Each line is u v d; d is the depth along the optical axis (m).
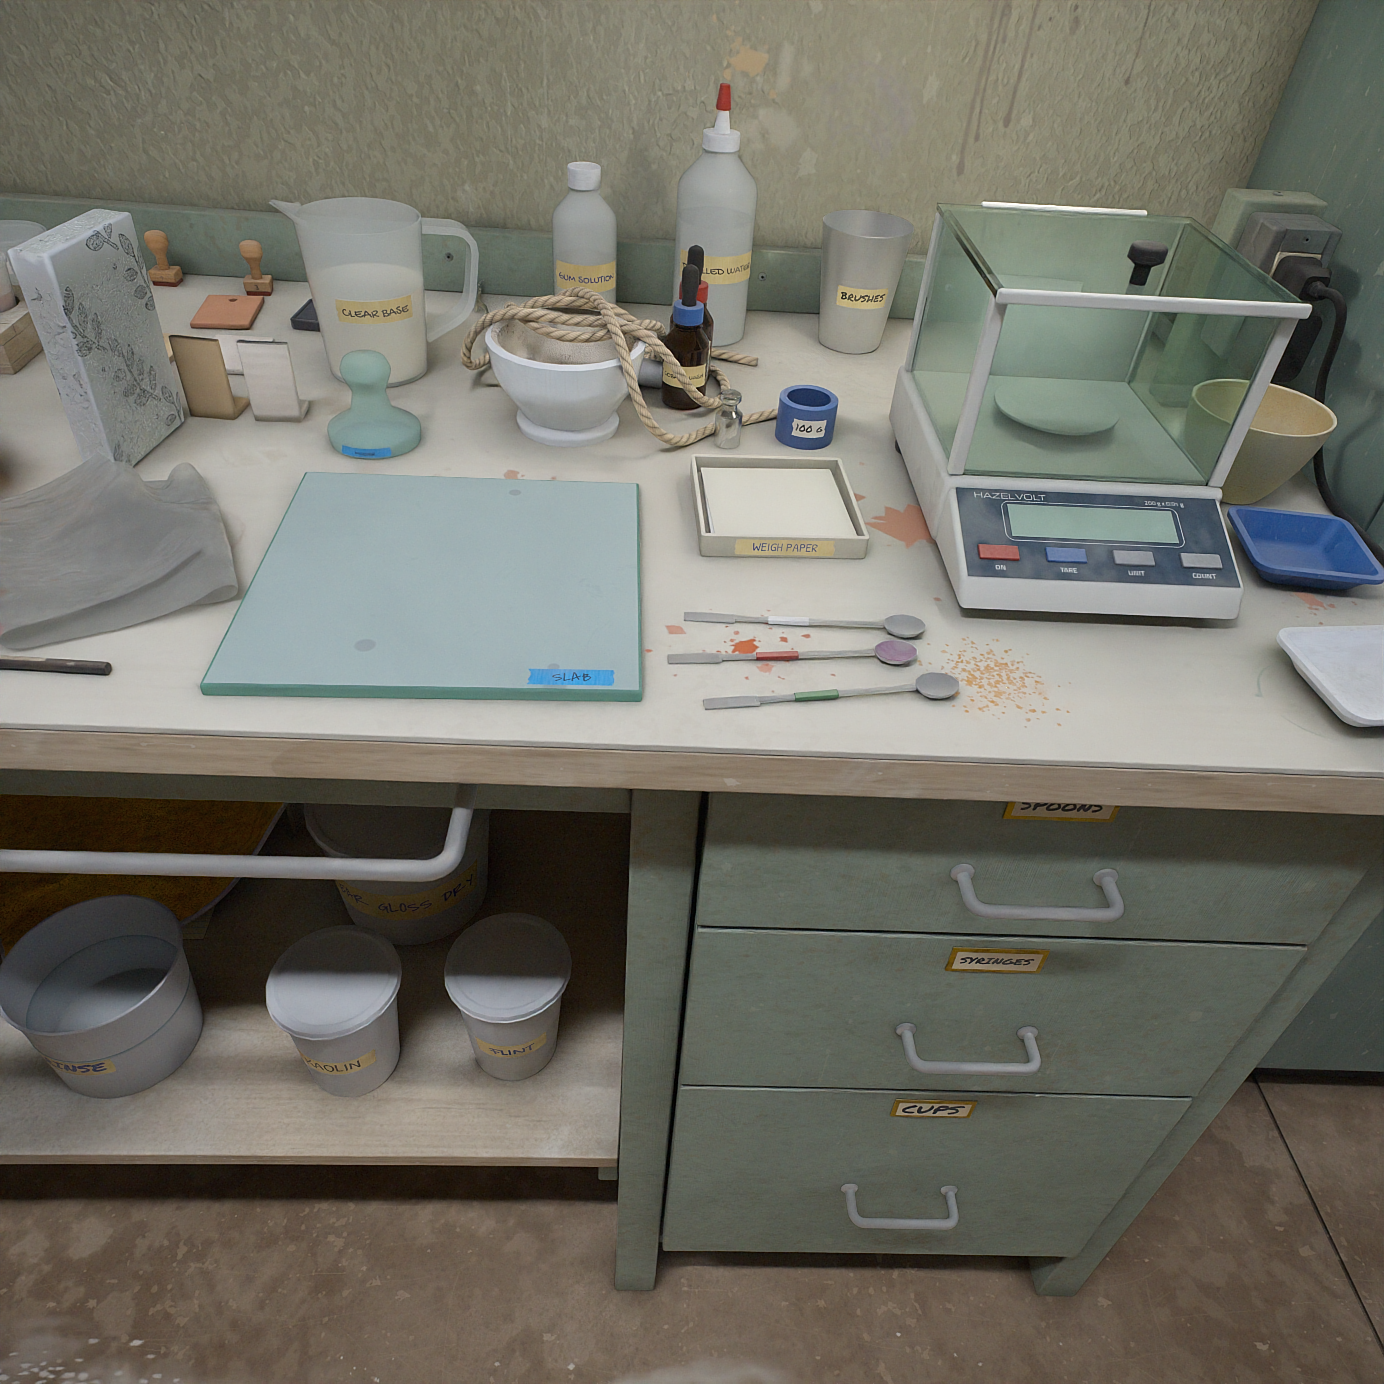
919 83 0.944
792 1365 1.125
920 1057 0.822
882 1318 1.165
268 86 0.939
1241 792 0.582
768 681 0.598
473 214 1.011
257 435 0.785
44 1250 1.167
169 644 0.589
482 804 0.651
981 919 0.705
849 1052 0.815
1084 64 0.937
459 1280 1.167
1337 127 0.876
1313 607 0.696
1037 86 0.948
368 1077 1.005
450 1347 1.117
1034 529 0.663
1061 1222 1.028
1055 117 0.964
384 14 0.905
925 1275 1.203
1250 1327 1.186
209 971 1.120
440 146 0.972
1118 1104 0.875
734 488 0.749
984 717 0.586
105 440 0.703
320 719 0.549
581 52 0.924
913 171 0.992
